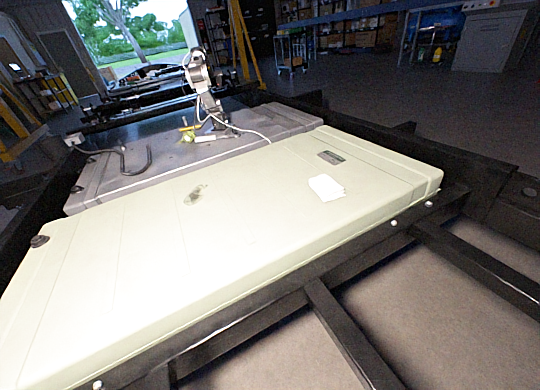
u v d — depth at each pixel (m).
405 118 2.369
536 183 0.587
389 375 0.390
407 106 2.625
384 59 5.045
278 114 1.427
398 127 1.213
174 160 1.084
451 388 0.709
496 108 2.217
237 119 1.448
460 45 3.310
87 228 0.761
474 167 0.684
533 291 0.457
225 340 0.517
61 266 0.637
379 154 0.839
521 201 0.628
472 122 2.068
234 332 0.517
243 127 1.305
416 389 0.719
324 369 0.797
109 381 0.451
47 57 7.341
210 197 0.791
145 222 0.736
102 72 11.170
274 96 1.712
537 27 2.881
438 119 2.227
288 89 4.224
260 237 0.600
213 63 9.539
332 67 5.268
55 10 6.820
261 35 9.107
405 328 0.857
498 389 0.691
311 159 0.891
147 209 0.795
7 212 2.109
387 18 5.553
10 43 5.845
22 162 3.251
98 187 1.007
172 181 0.932
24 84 5.727
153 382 0.438
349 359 0.430
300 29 4.567
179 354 0.471
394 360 0.786
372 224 0.664
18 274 0.636
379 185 0.693
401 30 5.833
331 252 0.612
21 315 0.529
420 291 0.956
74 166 1.373
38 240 0.725
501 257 1.018
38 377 0.416
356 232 0.646
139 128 3.708
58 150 3.040
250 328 0.539
